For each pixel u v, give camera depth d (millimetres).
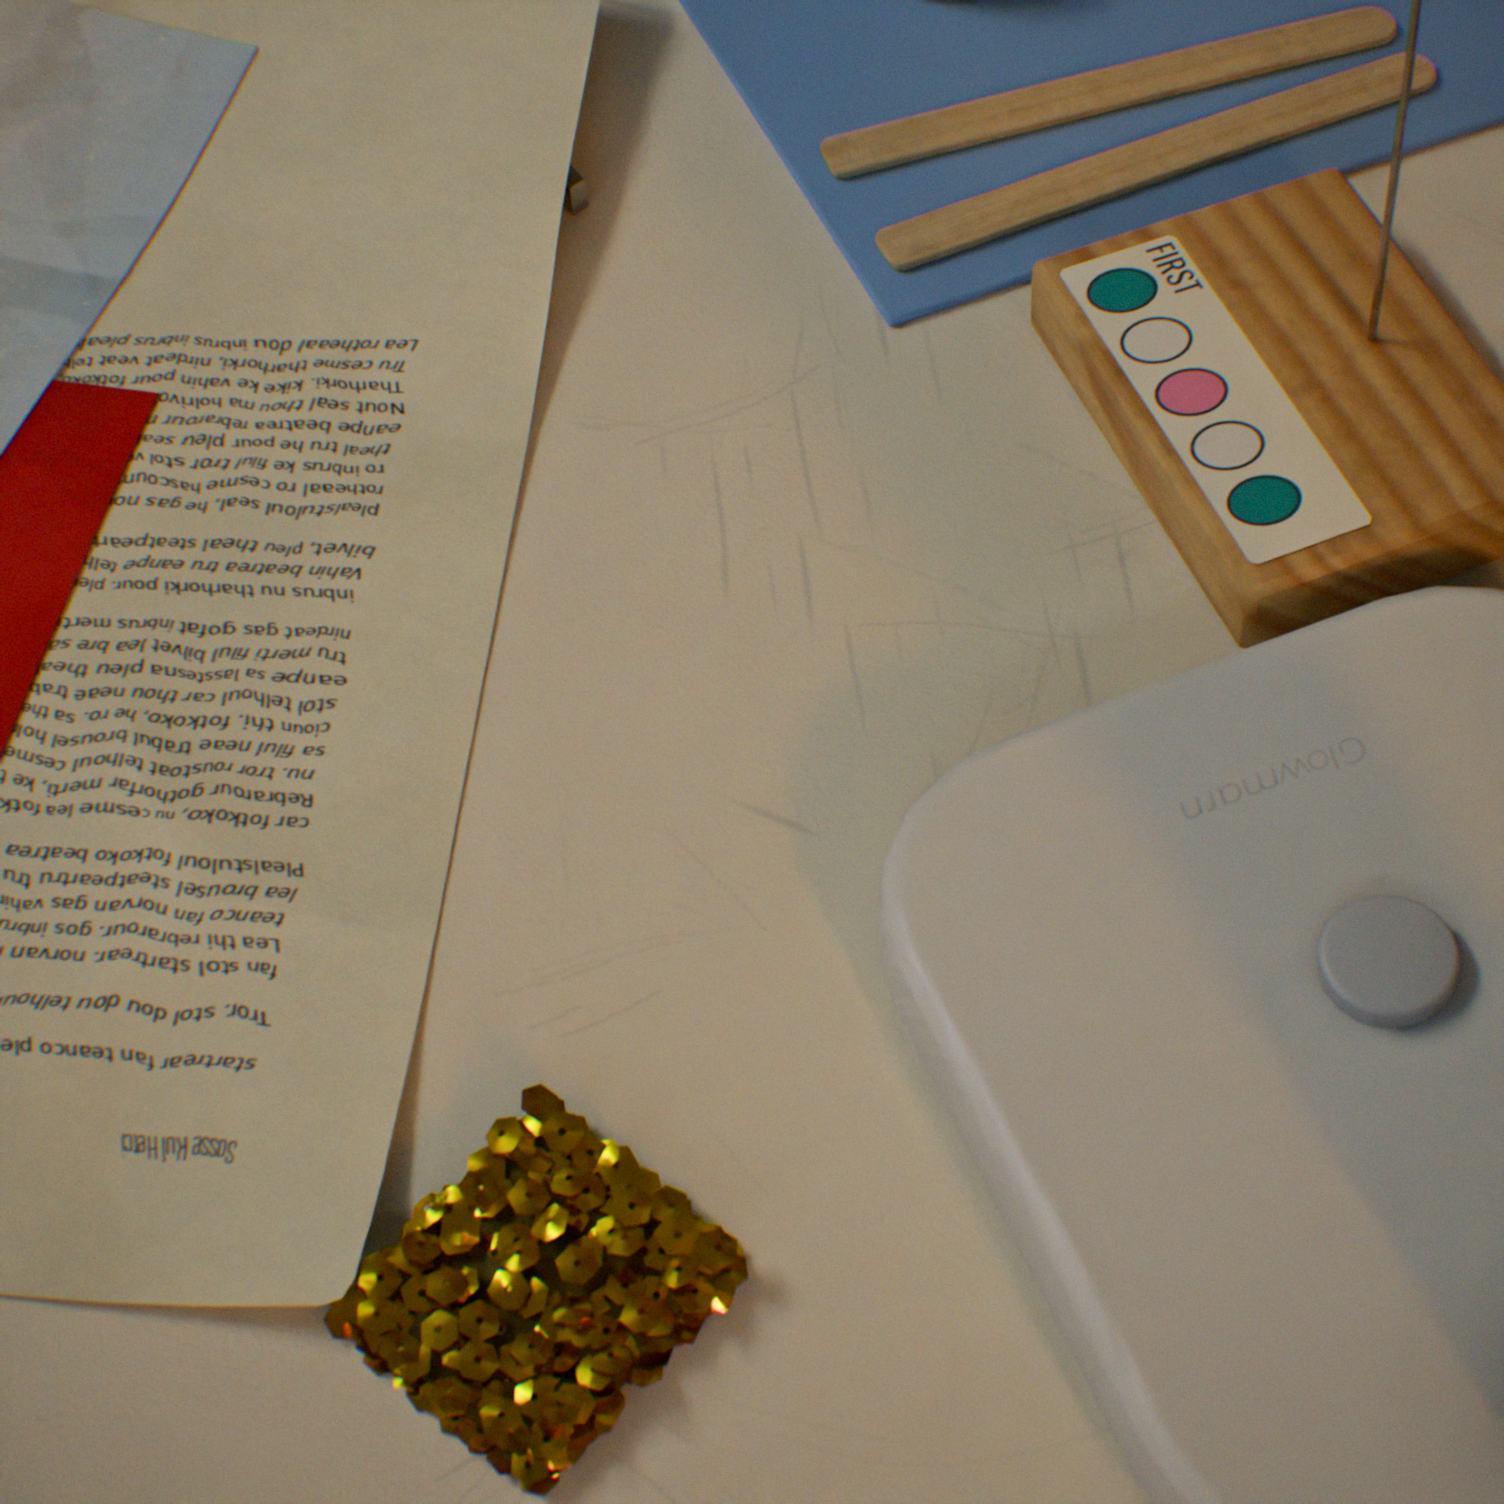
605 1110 442
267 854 471
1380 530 478
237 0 575
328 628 496
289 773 480
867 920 459
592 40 560
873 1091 442
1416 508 480
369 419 522
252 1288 423
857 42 571
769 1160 436
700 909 462
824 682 486
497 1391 411
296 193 552
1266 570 474
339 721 485
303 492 514
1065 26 571
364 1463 411
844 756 477
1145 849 439
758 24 575
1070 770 448
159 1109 445
